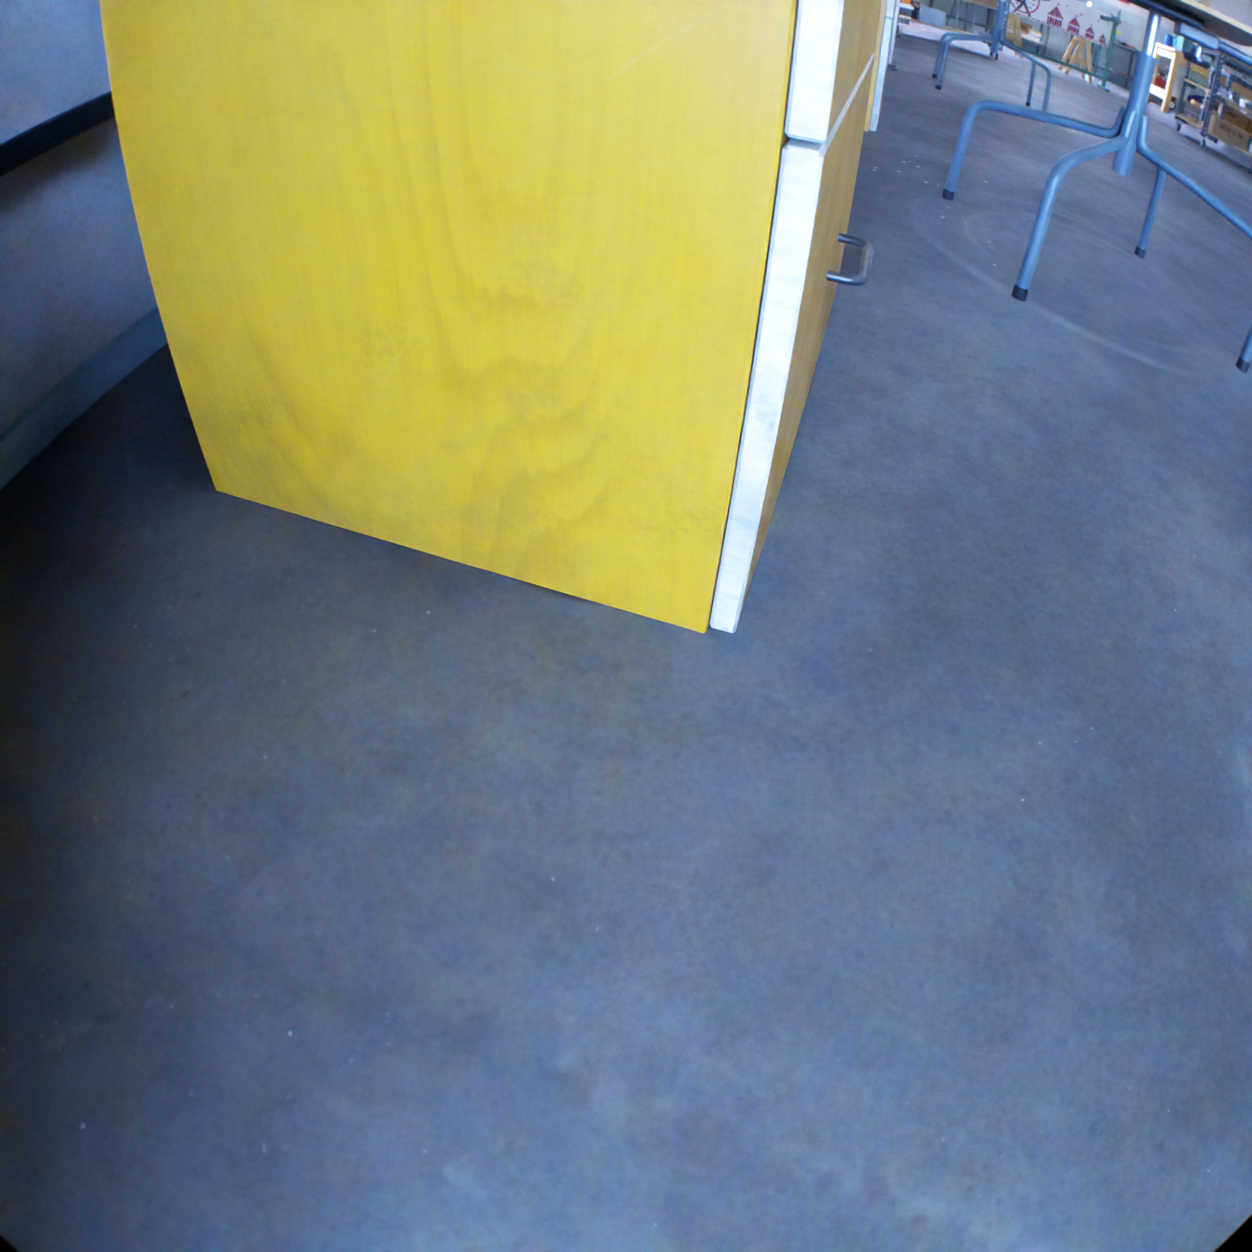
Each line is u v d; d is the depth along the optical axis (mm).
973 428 710
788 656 511
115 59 330
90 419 693
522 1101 318
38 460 646
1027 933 375
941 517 614
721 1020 350
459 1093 318
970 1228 260
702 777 448
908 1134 301
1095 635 531
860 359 785
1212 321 1056
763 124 284
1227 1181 239
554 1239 268
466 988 357
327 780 435
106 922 354
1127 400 791
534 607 533
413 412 471
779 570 565
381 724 464
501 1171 292
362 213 377
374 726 463
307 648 501
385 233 383
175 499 603
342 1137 295
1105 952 360
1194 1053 305
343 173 361
